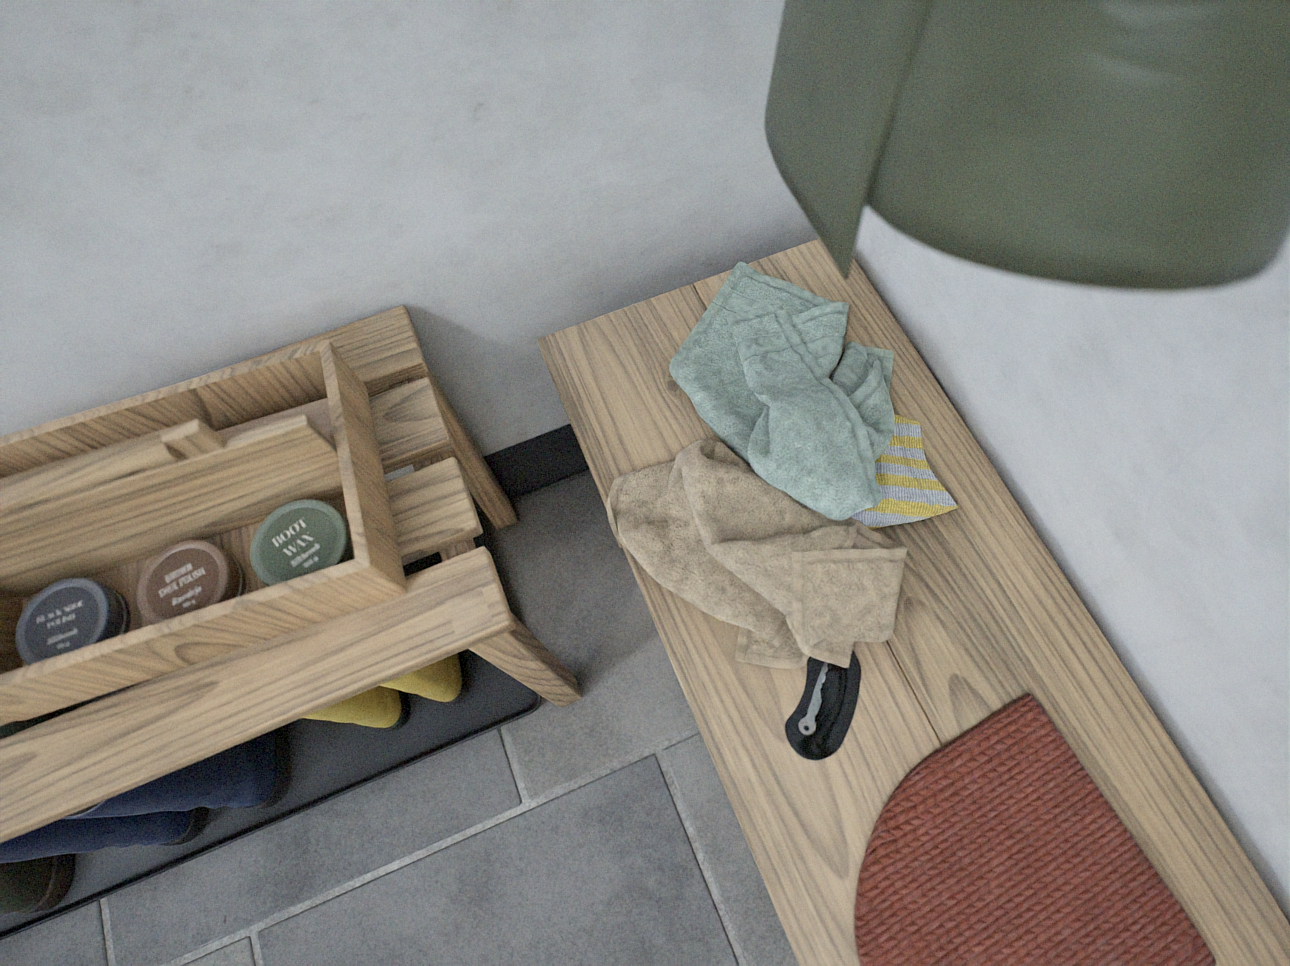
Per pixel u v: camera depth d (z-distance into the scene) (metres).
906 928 0.499
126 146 0.456
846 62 0.344
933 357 0.703
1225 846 0.524
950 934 0.498
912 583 0.607
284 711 0.523
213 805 0.831
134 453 0.446
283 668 0.535
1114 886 0.507
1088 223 0.256
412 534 0.576
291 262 0.585
